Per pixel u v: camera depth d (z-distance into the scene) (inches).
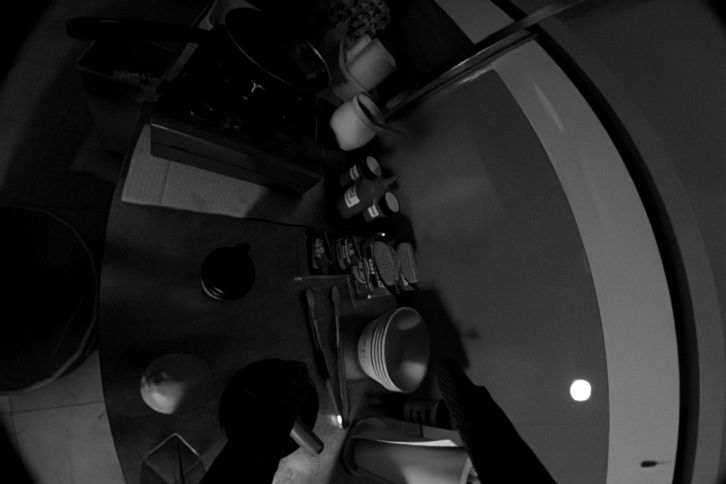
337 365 15.96
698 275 7.31
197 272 10.25
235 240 12.60
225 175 12.27
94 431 12.78
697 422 5.39
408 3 33.25
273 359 12.31
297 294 15.25
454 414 3.78
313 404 12.93
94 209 20.44
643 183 11.03
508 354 103.92
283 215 15.88
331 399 14.03
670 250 9.47
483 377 106.88
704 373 5.96
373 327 17.39
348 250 17.22
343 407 14.72
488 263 121.21
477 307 140.71
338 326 16.89
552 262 111.33
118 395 5.34
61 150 15.71
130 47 15.31
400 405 18.36
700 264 7.24
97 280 15.55
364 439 14.11
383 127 20.47
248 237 13.39
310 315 15.12
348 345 17.46
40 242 10.40
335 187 21.32
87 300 14.12
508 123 129.36
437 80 23.00
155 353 7.35
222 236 11.96
